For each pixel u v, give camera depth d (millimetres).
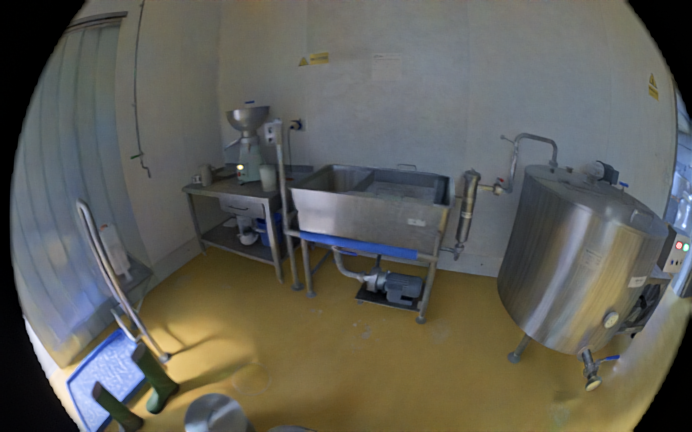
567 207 721
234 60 1814
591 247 633
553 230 802
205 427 555
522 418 733
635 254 481
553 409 704
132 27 844
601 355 863
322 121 1822
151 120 1390
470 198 1266
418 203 1107
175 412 730
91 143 908
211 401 672
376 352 1265
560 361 969
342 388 1050
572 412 627
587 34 789
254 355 1196
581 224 665
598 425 441
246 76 1851
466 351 1213
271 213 1559
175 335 1208
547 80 1126
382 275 1538
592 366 579
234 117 1492
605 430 372
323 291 1745
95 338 909
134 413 558
